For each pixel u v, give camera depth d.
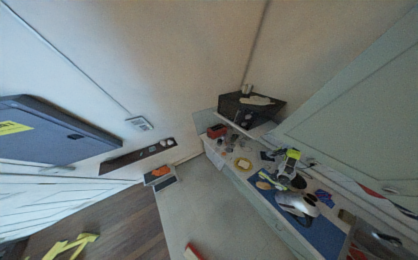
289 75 0.608
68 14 0.285
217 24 0.478
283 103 0.644
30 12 0.259
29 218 0.910
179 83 0.615
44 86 0.364
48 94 0.383
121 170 1.043
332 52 0.440
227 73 0.743
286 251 1.007
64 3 0.271
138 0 0.323
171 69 0.531
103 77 0.423
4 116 0.323
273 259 0.968
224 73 0.729
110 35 0.349
